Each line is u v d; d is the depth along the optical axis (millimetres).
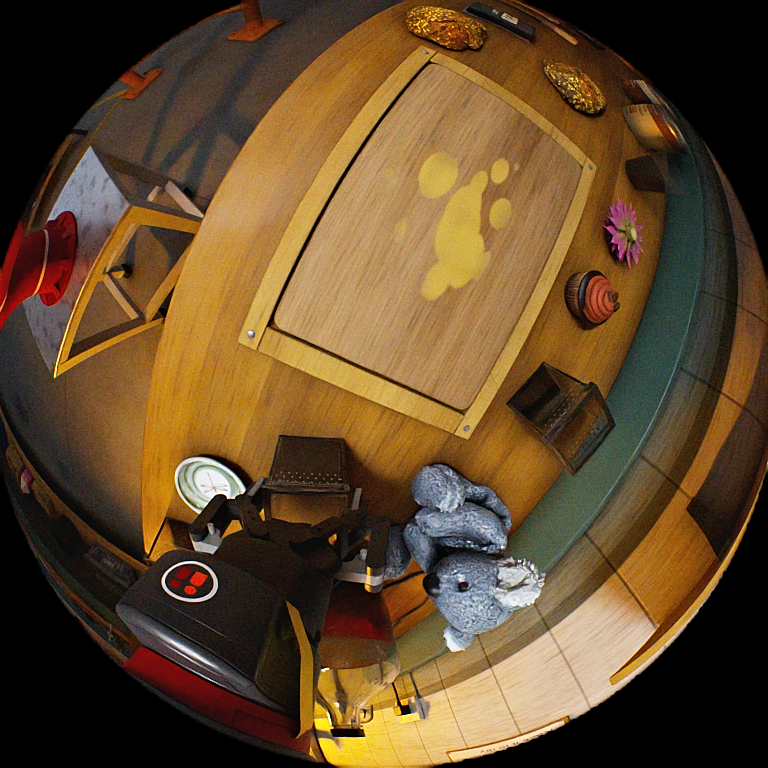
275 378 306
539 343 340
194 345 281
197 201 912
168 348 277
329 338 286
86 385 1019
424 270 280
